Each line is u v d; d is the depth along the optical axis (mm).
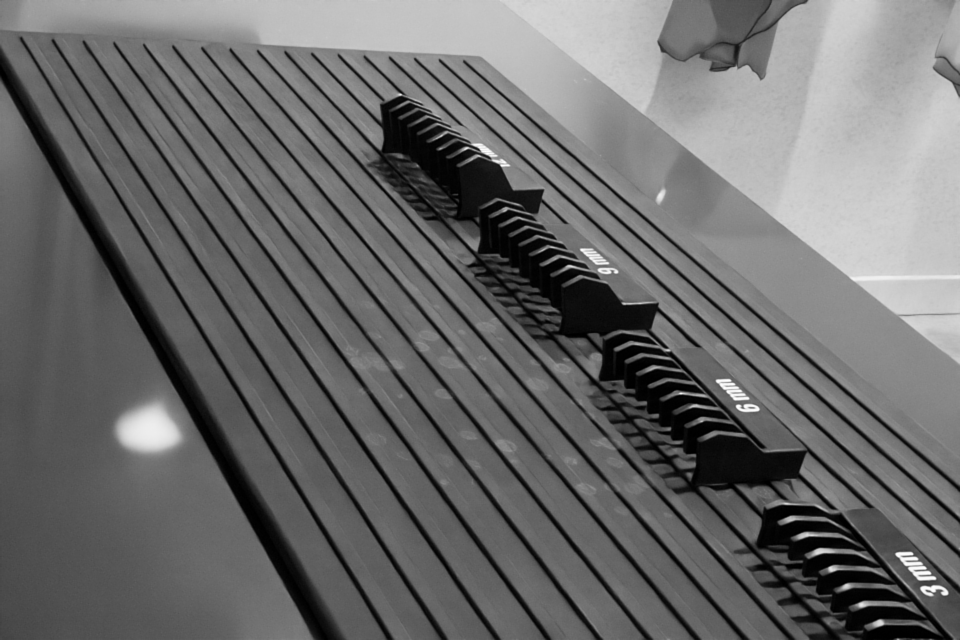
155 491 362
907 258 2788
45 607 319
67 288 435
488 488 380
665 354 434
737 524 389
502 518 372
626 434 418
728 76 2435
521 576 351
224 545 349
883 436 447
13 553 332
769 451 405
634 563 366
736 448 399
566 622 342
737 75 2441
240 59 605
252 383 402
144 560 339
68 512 348
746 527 388
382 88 613
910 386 491
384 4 727
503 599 345
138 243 456
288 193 509
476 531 363
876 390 472
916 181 2706
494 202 488
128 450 374
